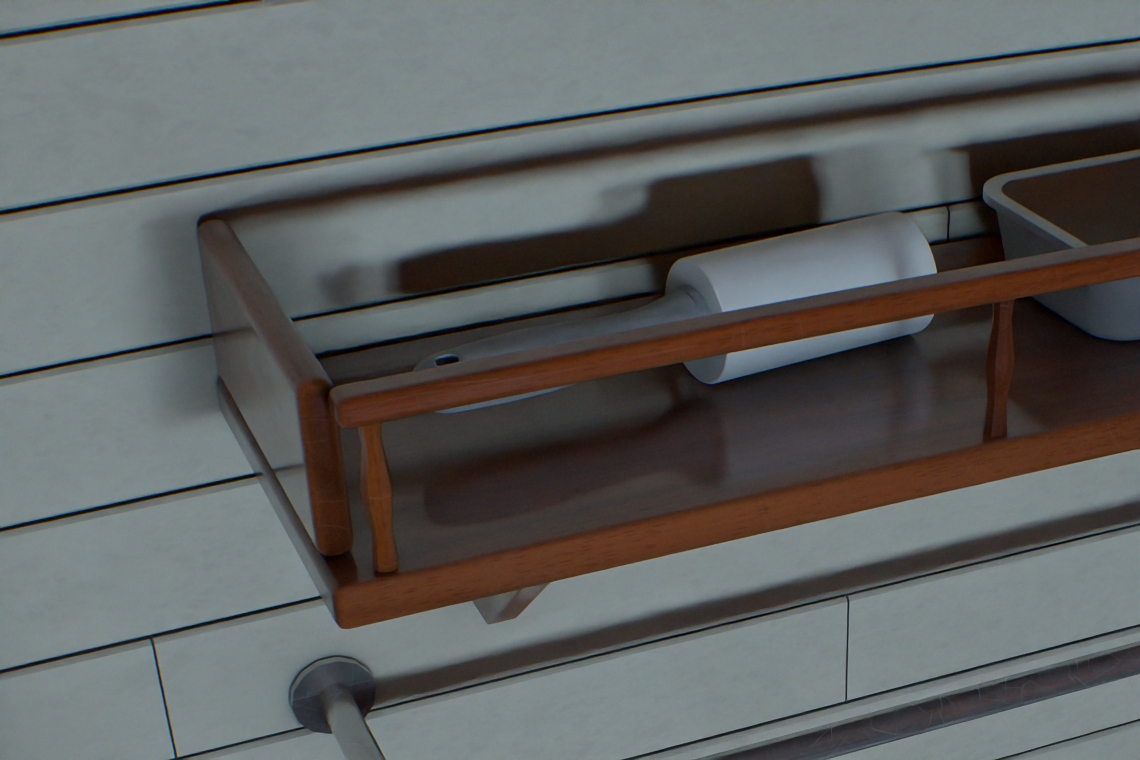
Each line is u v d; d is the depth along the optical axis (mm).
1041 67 973
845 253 865
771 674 1109
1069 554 1154
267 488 817
